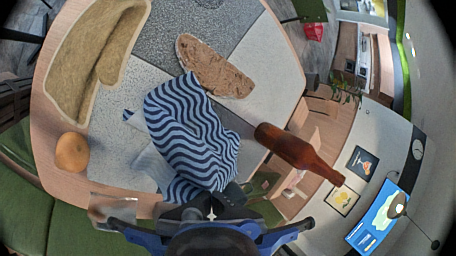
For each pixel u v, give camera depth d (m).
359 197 0.756
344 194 0.946
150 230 0.062
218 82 0.201
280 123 0.394
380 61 1.043
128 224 0.060
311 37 1.286
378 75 1.278
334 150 1.236
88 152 0.113
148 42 0.124
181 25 0.134
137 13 0.087
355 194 0.822
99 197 0.158
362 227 0.509
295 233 0.062
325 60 1.927
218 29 0.164
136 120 0.153
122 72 0.122
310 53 1.497
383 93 1.109
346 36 1.688
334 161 1.191
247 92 0.240
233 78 0.213
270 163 1.948
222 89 0.211
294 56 0.292
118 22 0.080
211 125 0.233
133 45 0.113
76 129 0.106
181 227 0.057
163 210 0.248
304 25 1.145
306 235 1.093
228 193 0.336
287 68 0.295
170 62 0.157
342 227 0.772
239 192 0.338
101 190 0.166
